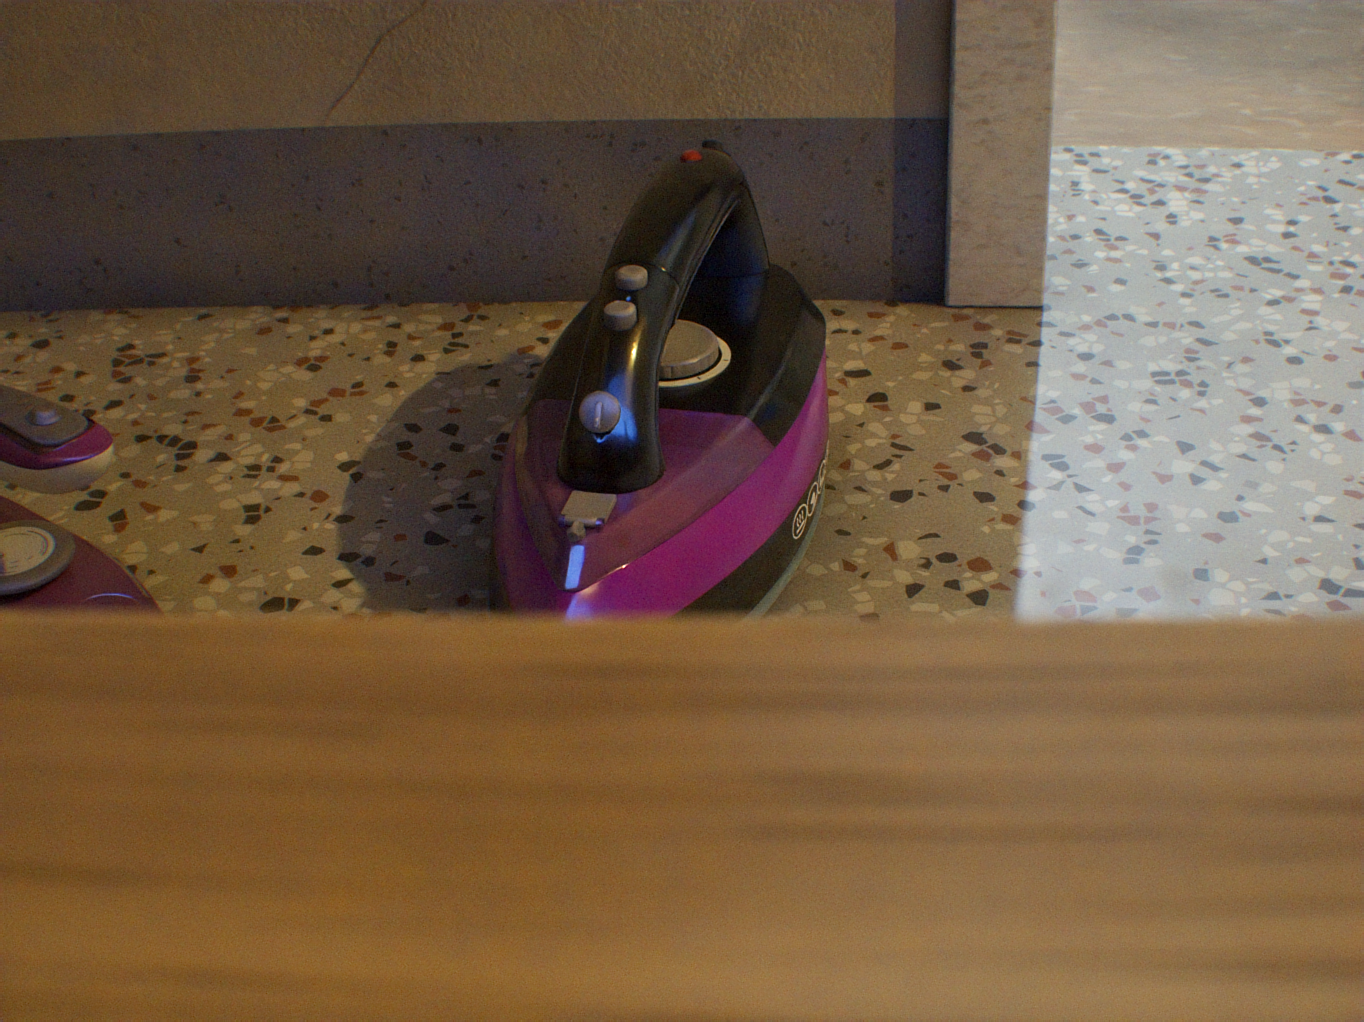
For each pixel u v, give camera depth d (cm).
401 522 110.2
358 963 10.7
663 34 122.7
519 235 129.9
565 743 12.2
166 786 11.9
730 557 98.5
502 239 130.0
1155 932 10.7
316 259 131.3
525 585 95.6
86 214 130.2
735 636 13.1
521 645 13.1
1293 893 10.9
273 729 12.4
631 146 126.5
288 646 13.1
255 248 131.0
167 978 10.6
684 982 10.5
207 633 13.3
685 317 111.1
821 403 108.6
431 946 10.8
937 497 110.9
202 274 132.1
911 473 113.0
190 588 105.3
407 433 118.3
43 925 10.9
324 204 129.3
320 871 11.3
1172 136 153.8
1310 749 11.9
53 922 10.9
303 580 105.7
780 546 102.1
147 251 131.4
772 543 101.3
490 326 129.4
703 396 103.7
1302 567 104.2
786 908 11.0
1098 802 11.6
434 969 10.6
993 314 129.1
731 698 12.6
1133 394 119.9
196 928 10.9
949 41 122.1
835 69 123.3
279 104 125.9
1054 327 127.4
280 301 132.9
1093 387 120.7
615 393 95.6
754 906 11.0
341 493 112.9
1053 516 108.9
